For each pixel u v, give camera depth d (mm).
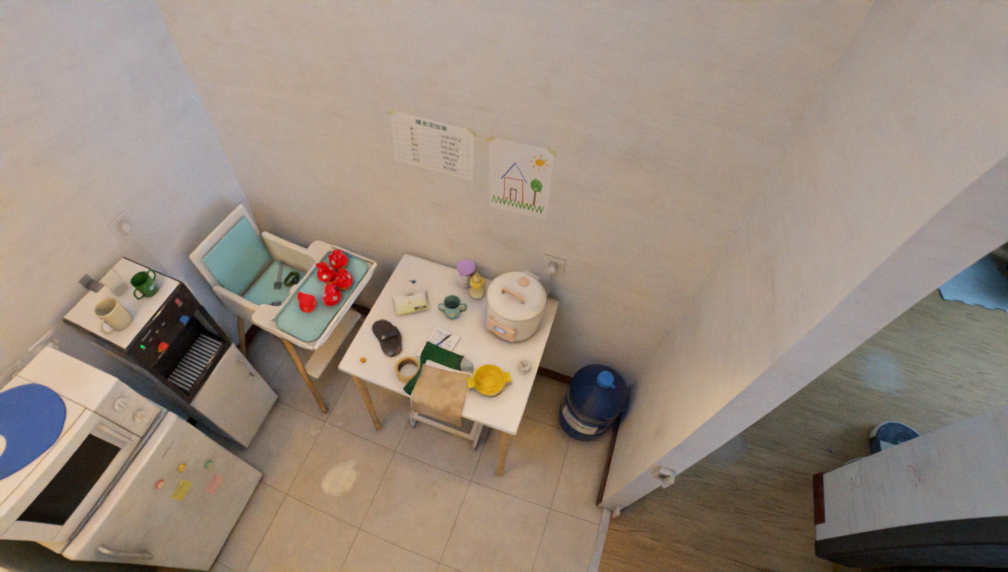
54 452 1071
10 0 1073
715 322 1300
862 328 709
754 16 904
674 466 1420
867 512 1730
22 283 1269
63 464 1089
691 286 1604
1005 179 465
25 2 1099
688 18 959
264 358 2468
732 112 1086
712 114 1110
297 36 1349
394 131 1529
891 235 596
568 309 1963
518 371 1704
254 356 2471
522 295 1655
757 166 1169
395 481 2117
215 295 2157
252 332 2515
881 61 730
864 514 1742
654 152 1258
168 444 1392
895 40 703
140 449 1337
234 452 2143
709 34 968
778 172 1110
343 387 2394
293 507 2010
